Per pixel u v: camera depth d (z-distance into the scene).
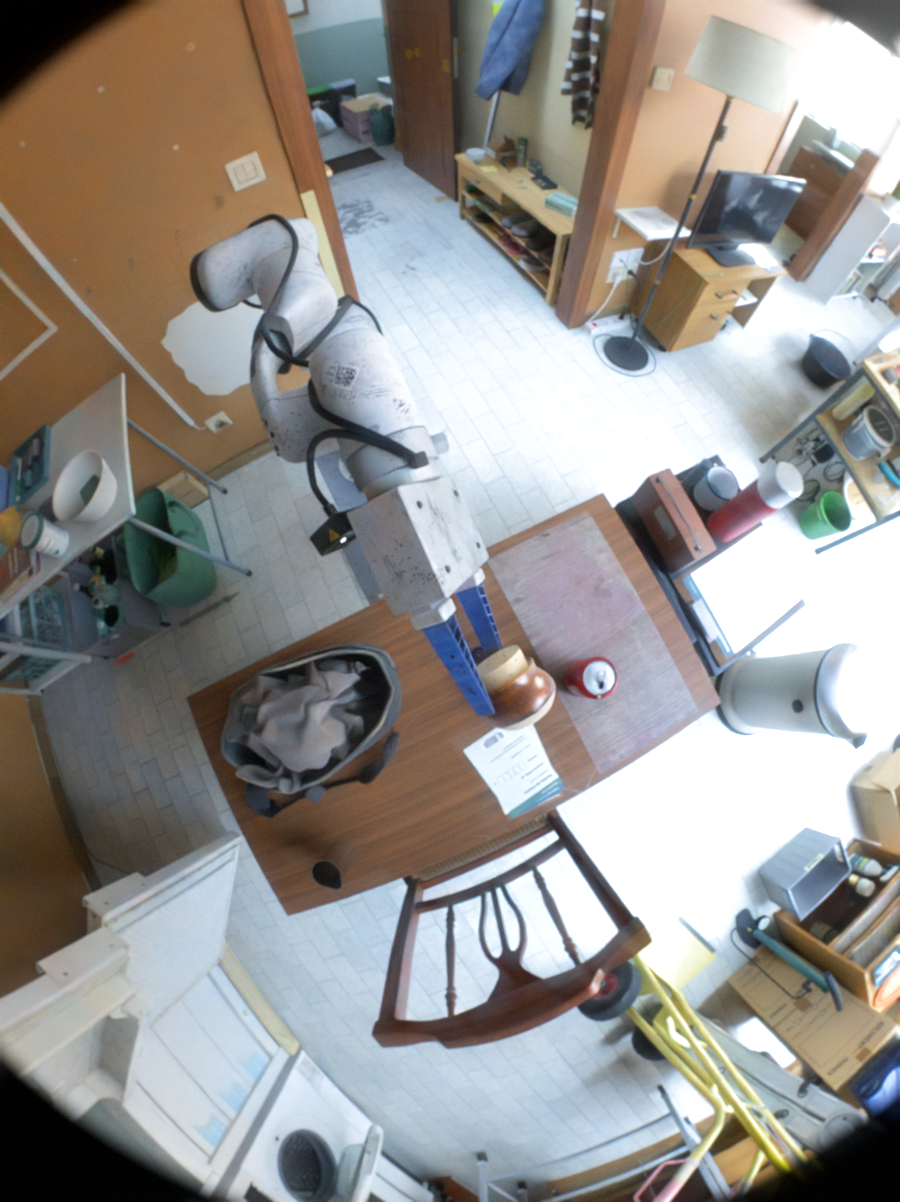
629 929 0.475
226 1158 0.367
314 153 0.677
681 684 0.709
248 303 0.486
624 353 1.766
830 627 1.472
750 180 0.946
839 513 1.459
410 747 0.688
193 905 0.866
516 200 1.524
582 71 0.905
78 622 1.284
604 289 1.643
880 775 1.166
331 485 0.986
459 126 1.605
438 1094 0.983
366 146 2.476
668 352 1.807
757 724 1.238
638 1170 0.635
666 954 1.160
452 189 2.057
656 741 0.686
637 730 0.690
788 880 1.063
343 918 1.224
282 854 0.636
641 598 0.748
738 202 1.053
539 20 0.769
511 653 0.377
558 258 1.576
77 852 1.171
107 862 1.223
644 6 0.408
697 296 1.385
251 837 0.642
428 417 1.699
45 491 0.837
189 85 0.377
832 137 1.406
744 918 1.171
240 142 0.568
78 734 1.363
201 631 1.484
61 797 1.254
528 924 1.223
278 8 0.292
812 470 1.657
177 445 1.348
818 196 1.820
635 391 1.739
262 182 0.695
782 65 0.376
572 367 1.768
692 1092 0.916
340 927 1.214
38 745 1.269
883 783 1.124
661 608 0.744
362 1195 0.381
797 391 1.778
